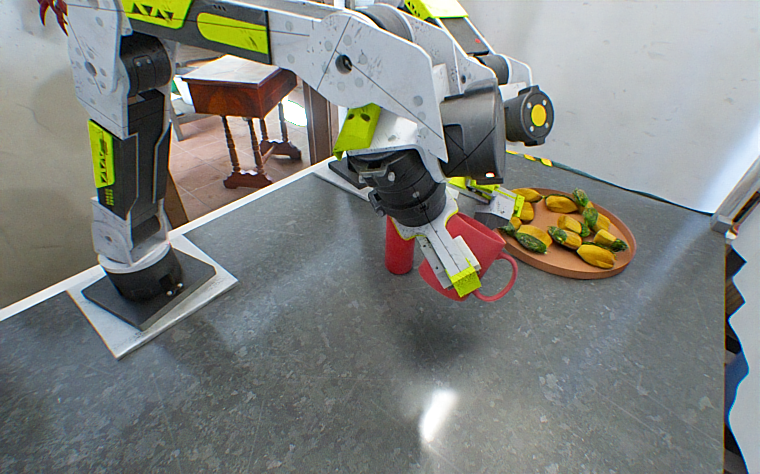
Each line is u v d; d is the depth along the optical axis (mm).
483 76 454
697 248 749
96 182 406
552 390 486
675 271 689
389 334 546
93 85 314
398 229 337
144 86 329
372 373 494
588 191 918
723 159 792
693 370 520
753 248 710
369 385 480
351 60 218
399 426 440
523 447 427
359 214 793
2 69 996
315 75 232
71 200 1252
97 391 458
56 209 1229
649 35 777
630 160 904
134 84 316
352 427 437
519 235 714
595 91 897
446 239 311
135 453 404
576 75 909
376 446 421
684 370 519
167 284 574
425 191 295
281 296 596
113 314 539
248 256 670
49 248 1261
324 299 595
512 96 469
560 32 876
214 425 431
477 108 224
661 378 507
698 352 545
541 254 709
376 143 257
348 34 209
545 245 699
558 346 542
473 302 604
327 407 454
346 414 449
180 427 428
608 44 836
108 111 334
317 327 550
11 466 389
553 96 958
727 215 805
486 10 944
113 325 526
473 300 608
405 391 476
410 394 473
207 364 494
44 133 1122
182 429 426
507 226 734
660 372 515
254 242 702
